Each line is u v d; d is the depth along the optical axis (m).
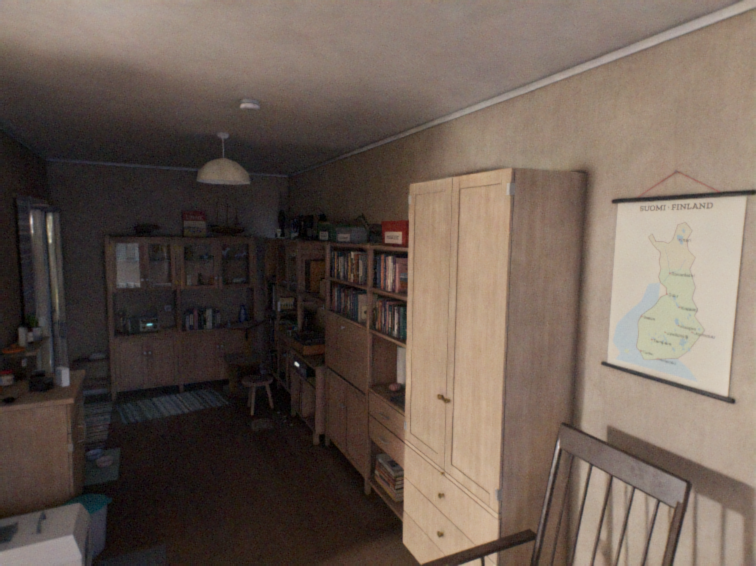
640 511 1.889
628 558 1.947
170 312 5.702
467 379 2.191
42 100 2.790
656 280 1.786
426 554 2.571
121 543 2.906
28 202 4.145
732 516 1.601
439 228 2.354
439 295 2.374
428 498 2.530
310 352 4.449
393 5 1.537
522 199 1.912
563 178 1.993
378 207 3.850
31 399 2.833
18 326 3.715
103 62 2.123
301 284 4.853
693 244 1.666
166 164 5.378
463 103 2.668
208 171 3.450
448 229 2.274
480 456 2.128
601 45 1.852
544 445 2.103
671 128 1.725
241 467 3.811
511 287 1.935
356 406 3.562
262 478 3.646
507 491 2.037
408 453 2.708
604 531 2.041
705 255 1.633
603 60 1.949
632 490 1.637
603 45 1.853
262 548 2.858
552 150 2.211
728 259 1.572
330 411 4.079
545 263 1.999
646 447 1.853
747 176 1.522
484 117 2.634
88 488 3.510
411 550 2.718
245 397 5.391
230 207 5.869
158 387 5.712
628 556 1.946
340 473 3.729
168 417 4.809
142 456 3.991
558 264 2.031
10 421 2.738
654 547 1.846
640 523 1.892
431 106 2.736
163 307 5.664
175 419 4.759
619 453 1.694
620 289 1.918
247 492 3.453
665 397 1.778
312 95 2.548
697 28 1.634
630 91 1.861
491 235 2.005
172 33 1.790
